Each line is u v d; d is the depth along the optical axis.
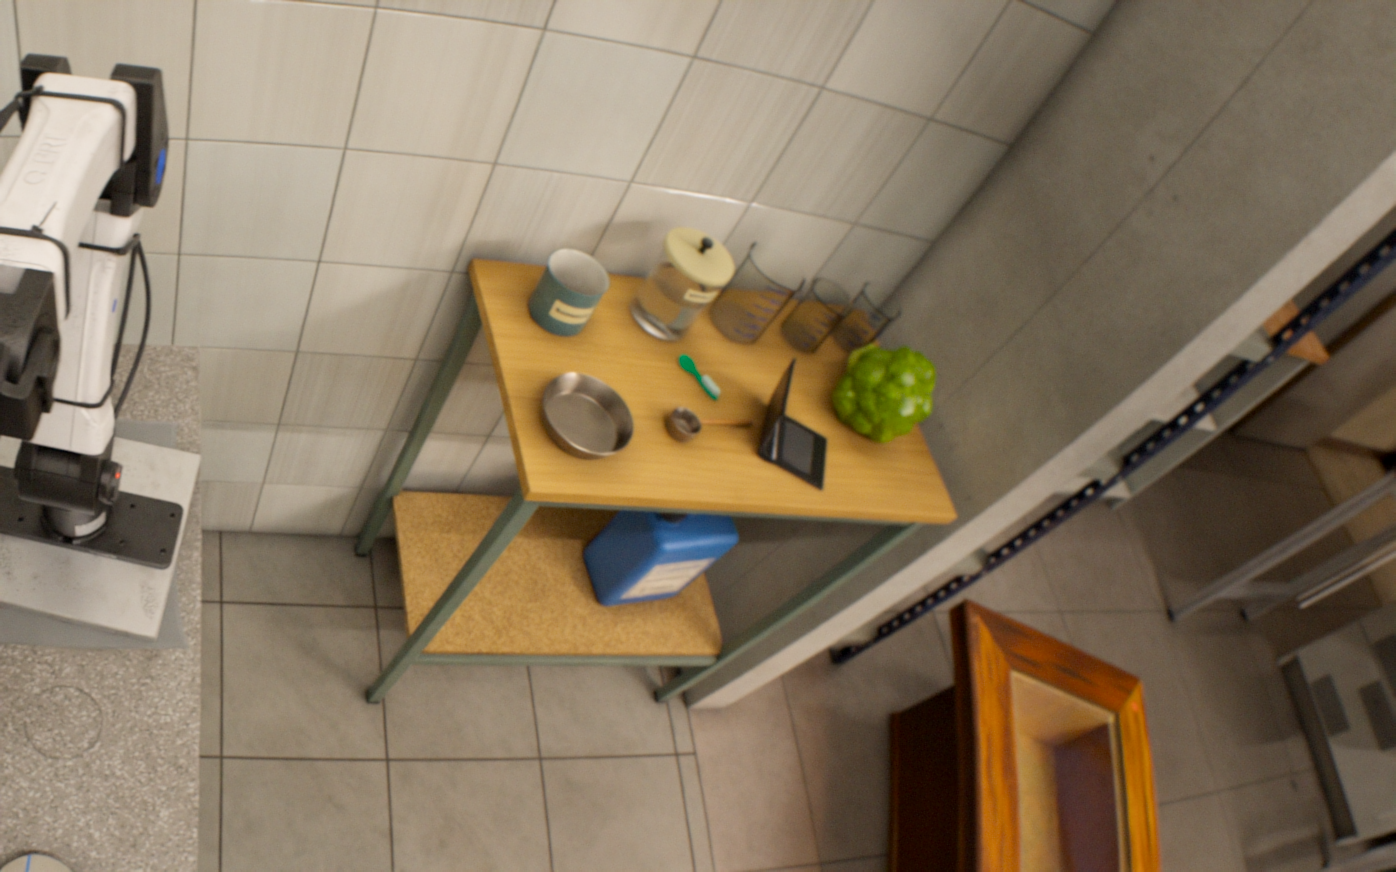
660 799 1.574
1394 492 0.936
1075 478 1.817
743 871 1.486
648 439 1.000
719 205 1.016
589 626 1.498
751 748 1.611
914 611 1.472
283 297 1.272
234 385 1.463
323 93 0.960
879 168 0.904
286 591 1.831
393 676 1.565
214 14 0.882
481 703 1.695
